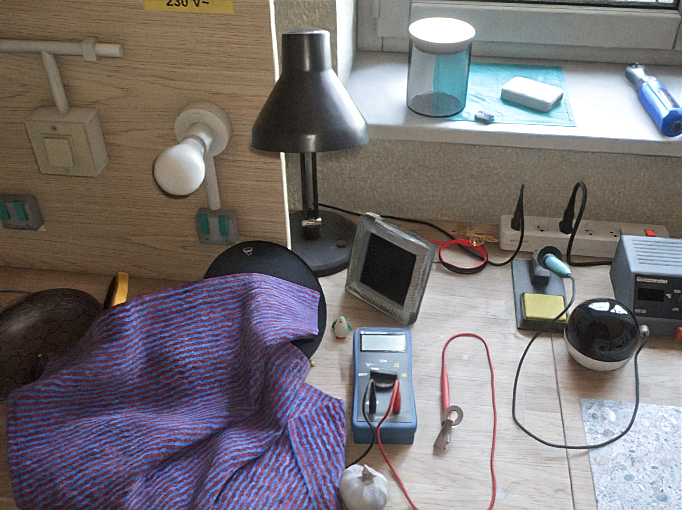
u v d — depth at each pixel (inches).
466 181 47.24
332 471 32.32
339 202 49.71
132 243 42.36
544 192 46.98
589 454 33.65
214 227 39.50
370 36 52.10
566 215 44.60
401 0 49.25
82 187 40.12
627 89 47.68
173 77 34.92
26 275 44.41
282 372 34.53
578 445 34.15
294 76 29.62
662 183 45.38
